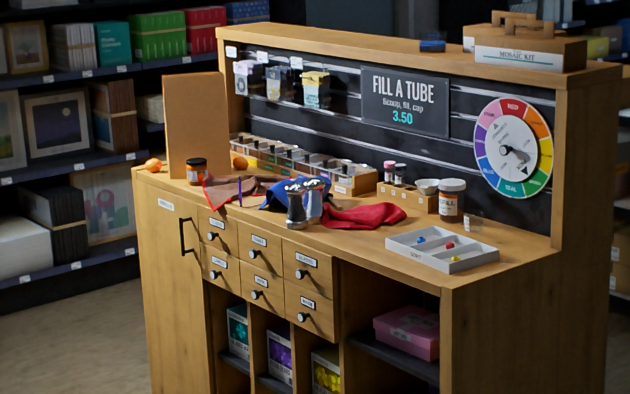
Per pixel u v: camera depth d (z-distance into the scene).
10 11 4.477
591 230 2.545
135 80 5.306
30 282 4.661
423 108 2.868
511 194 2.667
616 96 2.489
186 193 3.155
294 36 3.211
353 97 3.112
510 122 2.611
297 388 2.916
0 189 4.986
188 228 3.183
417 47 2.881
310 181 2.745
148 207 3.372
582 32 7.301
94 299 4.762
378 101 3.016
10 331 4.442
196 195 3.108
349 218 2.752
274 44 3.253
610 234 2.598
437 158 2.871
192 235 3.171
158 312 3.477
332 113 3.234
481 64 2.563
